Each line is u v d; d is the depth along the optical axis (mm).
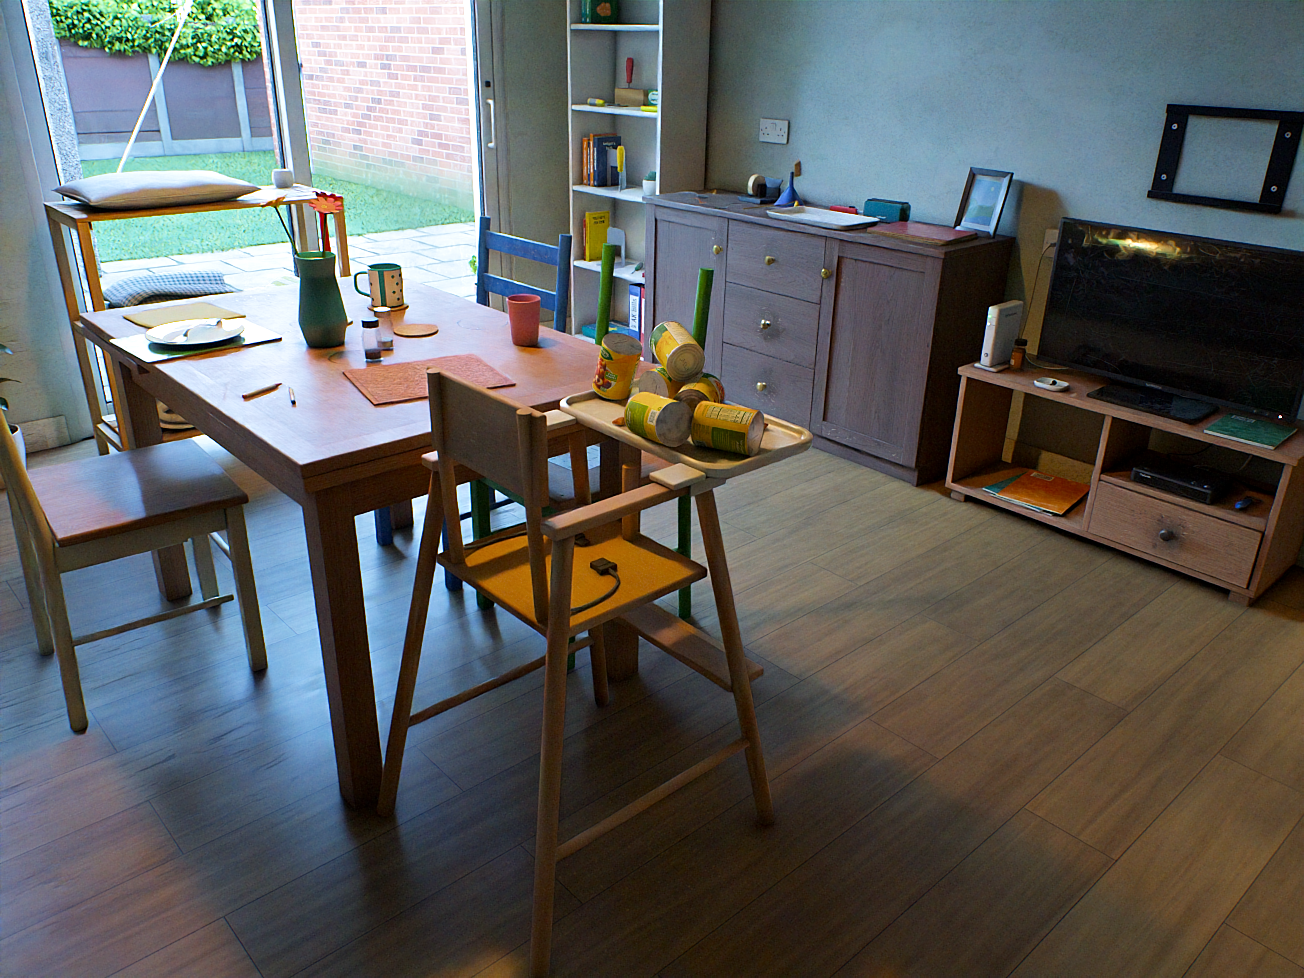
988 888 1812
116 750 2104
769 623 2619
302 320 2158
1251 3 2705
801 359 3648
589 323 4890
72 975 1604
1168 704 2334
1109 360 2952
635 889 1792
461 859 1847
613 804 1989
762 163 4082
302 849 1861
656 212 4007
